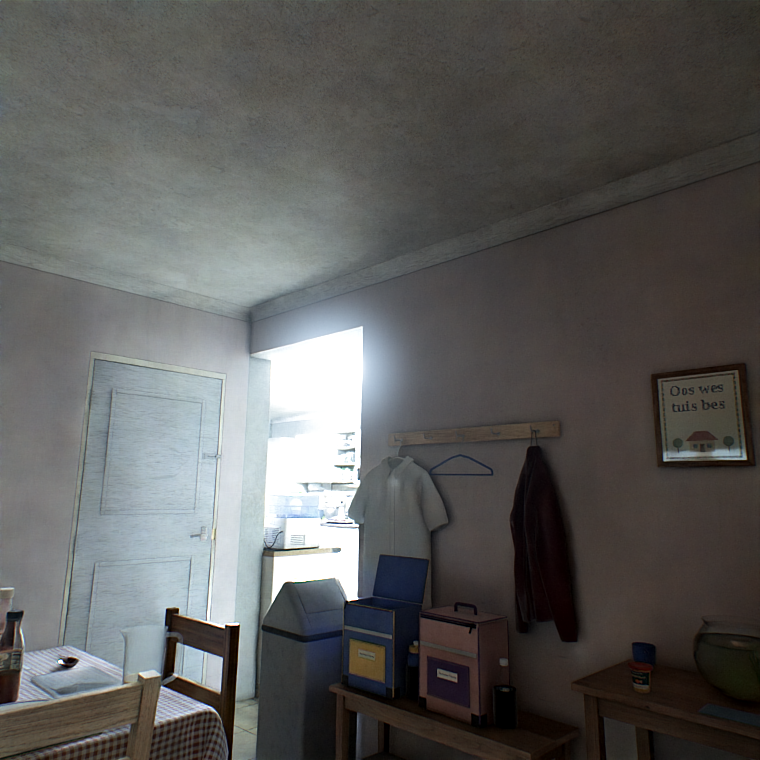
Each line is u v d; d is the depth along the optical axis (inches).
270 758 116.26
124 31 67.37
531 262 108.42
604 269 98.79
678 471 86.90
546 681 95.94
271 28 66.35
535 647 97.91
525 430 103.54
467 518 110.10
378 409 129.42
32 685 68.38
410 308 127.14
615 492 92.53
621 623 89.40
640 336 93.25
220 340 160.27
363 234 117.25
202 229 116.35
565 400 100.19
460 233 116.21
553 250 105.71
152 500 142.56
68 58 71.76
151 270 138.29
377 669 103.48
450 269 121.12
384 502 120.32
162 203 106.31
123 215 111.24
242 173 95.86
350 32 66.67
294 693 113.78
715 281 87.15
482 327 113.74
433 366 120.61
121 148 89.78
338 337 146.76
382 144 87.34
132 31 67.33
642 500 89.70
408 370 125.06
